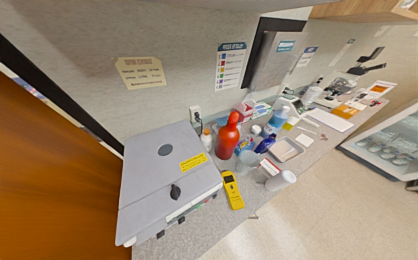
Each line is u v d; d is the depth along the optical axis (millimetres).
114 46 333
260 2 300
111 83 392
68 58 307
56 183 289
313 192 1228
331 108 987
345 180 1332
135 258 324
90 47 313
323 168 1448
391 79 1384
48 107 335
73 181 332
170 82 489
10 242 194
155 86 470
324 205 1136
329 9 526
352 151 1505
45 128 308
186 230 371
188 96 586
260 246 913
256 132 685
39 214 240
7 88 259
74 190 327
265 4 320
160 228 235
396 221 1043
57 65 307
